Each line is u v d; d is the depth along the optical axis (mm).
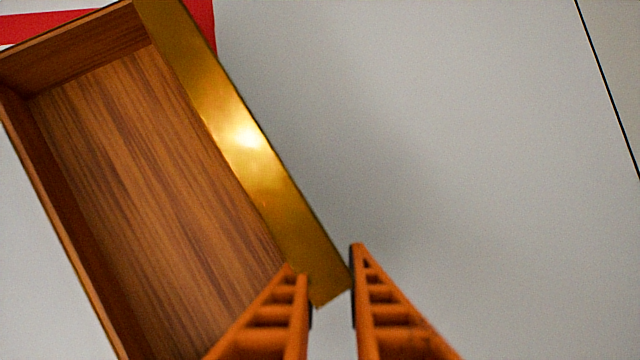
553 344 278
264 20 321
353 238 285
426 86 319
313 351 265
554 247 295
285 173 145
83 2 312
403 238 288
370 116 309
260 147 147
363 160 300
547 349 277
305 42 320
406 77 319
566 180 309
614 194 310
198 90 151
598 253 297
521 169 308
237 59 311
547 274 290
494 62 330
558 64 334
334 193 292
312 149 298
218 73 153
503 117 318
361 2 333
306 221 142
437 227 292
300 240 140
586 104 327
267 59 313
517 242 294
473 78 324
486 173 305
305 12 326
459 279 284
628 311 288
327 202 290
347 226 287
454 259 287
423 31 331
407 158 303
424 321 111
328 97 310
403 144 305
